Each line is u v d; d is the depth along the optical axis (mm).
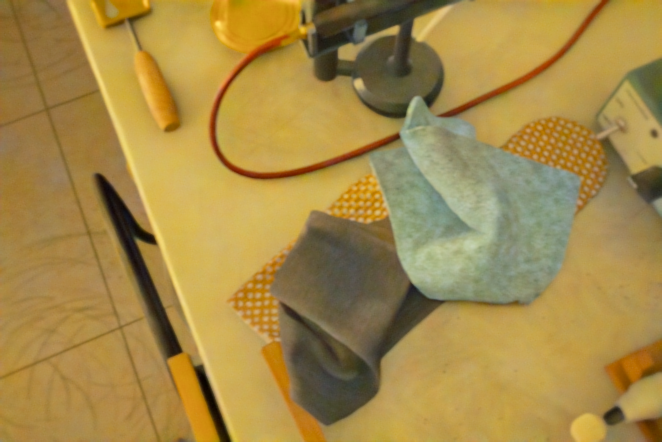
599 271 528
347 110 580
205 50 602
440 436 483
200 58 599
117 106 582
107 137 1583
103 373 1384
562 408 490
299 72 594
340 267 515
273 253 533
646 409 453
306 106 582
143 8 616
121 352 1400
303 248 507
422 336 509
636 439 482
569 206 538
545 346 507
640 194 514
